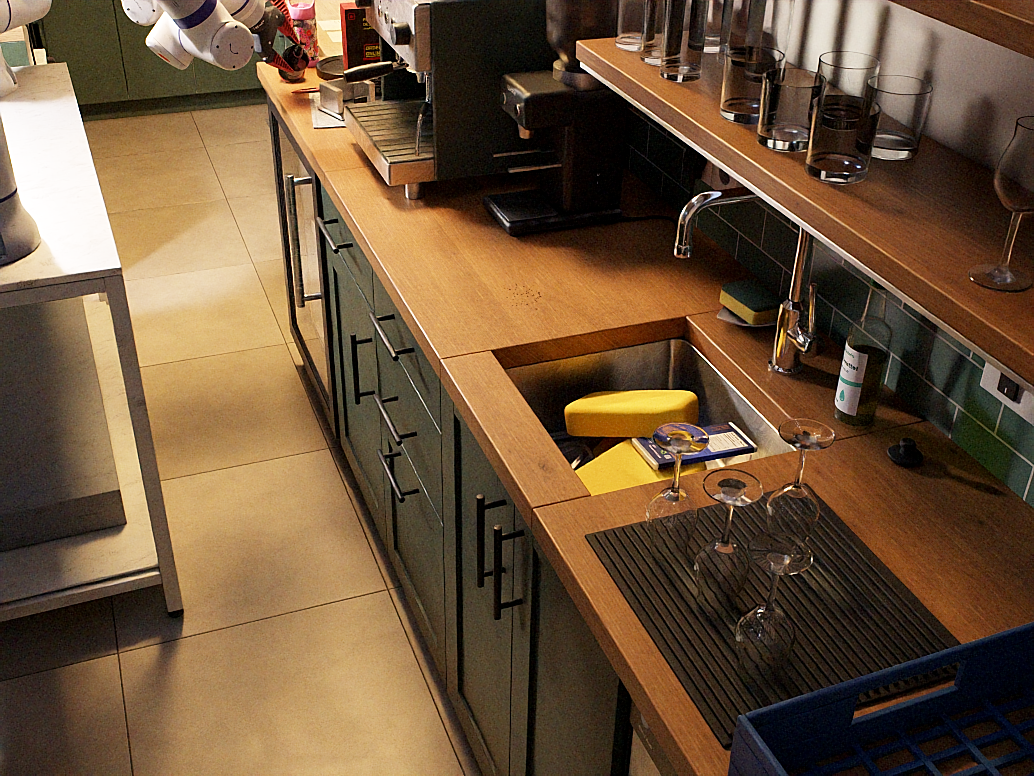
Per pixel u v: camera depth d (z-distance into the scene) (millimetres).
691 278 2041
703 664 1253
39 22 4975
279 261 4127
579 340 1871
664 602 1327
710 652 1263
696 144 1617
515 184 2388
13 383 2948
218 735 2323
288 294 3362
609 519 1466
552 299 1964
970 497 1520
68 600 2469
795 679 1230
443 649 2258
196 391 3395
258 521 2895
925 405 1671
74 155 2608
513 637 1766
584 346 1881
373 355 2399
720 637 1288
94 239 2241
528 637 1690
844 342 1833
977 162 1500
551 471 1550
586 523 1459
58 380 2964
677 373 1973
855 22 1683
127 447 2895
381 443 2487
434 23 2124
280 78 2947
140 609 2622
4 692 2407
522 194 2260
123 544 2583
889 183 1430
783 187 1427
